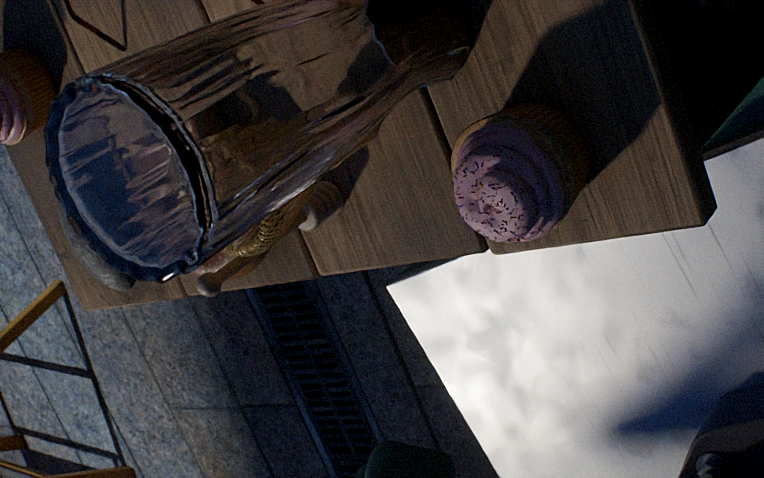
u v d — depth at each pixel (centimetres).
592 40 48.9
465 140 51.1
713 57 56.2
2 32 72.7
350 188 61.1
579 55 49.6
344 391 188.8
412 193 58.8
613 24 47.9
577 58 49.7
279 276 67.7
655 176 50.1
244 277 69.6
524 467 86.2
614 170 51.2
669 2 55.8
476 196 49.9
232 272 55.7
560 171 49.1
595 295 75.0
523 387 82.5
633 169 50.6
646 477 79.6
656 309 72.7
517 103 52.6
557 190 48.8
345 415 191.5
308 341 188.3
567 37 49.5
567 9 48.9
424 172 57.7
